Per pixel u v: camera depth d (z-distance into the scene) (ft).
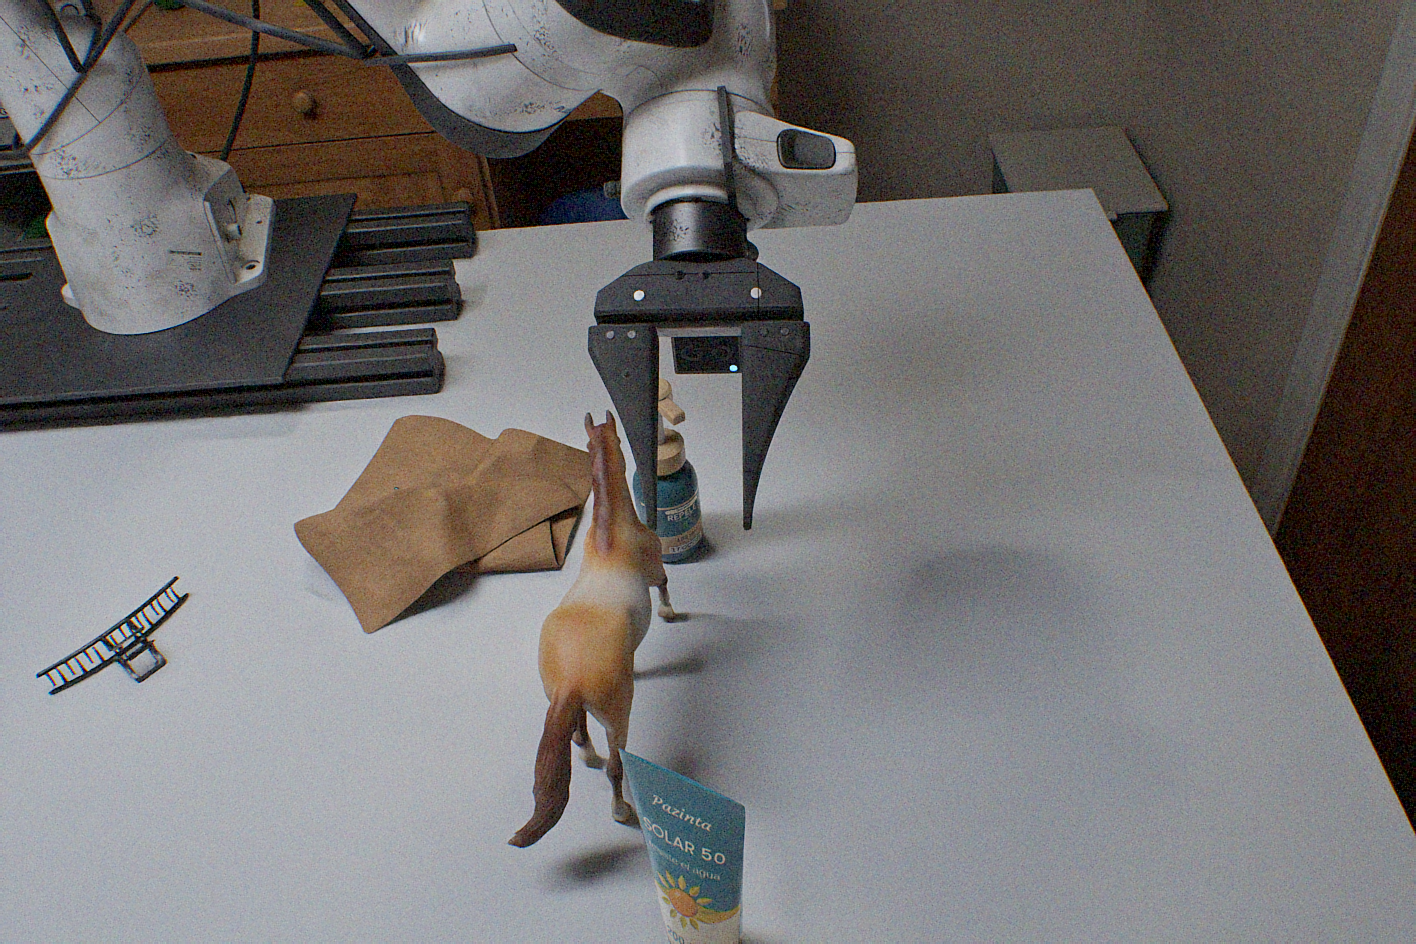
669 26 1.993
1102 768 2.220
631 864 2.145
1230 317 6.334
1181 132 6.841
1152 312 3.262
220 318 3.292
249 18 2.195
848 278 3.483
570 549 2.745
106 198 3.039
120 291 3.200
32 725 2.467
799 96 7.642
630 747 2.332
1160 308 7.416
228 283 3.344
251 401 3.214
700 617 2.567
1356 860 2.040
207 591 2.725
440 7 2.126
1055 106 7.711
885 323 3.307
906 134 7.835
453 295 3.448
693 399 3.118
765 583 2.626
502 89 2.098
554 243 3.744
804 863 2.122
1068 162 7.284
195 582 2.749
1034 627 2.481
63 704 2.504
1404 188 4.548
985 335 3.235
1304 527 5.626
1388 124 4.547
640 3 1.939
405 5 2.139
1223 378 6.487
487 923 2.077
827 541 2.707
